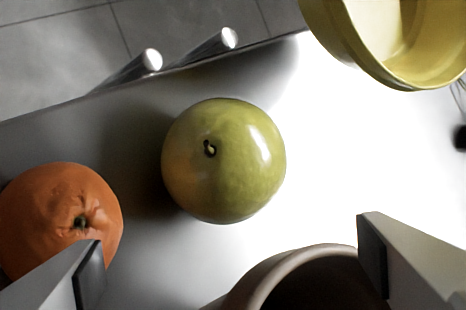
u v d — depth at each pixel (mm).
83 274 172
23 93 1208
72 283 168
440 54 371
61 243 255
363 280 293
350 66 352
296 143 400
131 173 332
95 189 269
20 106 1200
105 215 266
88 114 325
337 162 416
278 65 404
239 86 383
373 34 372
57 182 264
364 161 431
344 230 408
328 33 329
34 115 309
